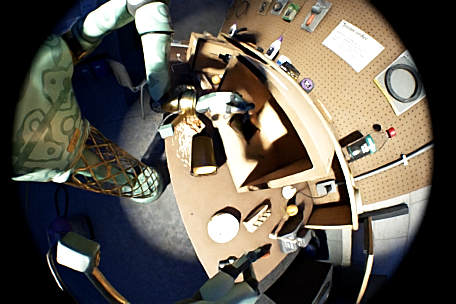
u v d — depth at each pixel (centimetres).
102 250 32.7
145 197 62.5
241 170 33.2
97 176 26.9
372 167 15.7
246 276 5.6
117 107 99.5
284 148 39.7
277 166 40.8
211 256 19.9
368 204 15.1
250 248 24.1
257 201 32.3
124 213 64.3
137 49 181.7
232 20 60.8
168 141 29.5
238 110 18.3
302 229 26.0
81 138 10.9
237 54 18.4
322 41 19.0
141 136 102.7
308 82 31.1
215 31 87.6
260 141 42.7
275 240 27.8
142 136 103.2
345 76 18.9
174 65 48.9
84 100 71.0
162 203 85.8
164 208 84.5
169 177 99.4
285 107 13.3
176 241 73.9
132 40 137.3
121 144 88.2
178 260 64.3
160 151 106.2
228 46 40.2
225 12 60.7
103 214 51.7
